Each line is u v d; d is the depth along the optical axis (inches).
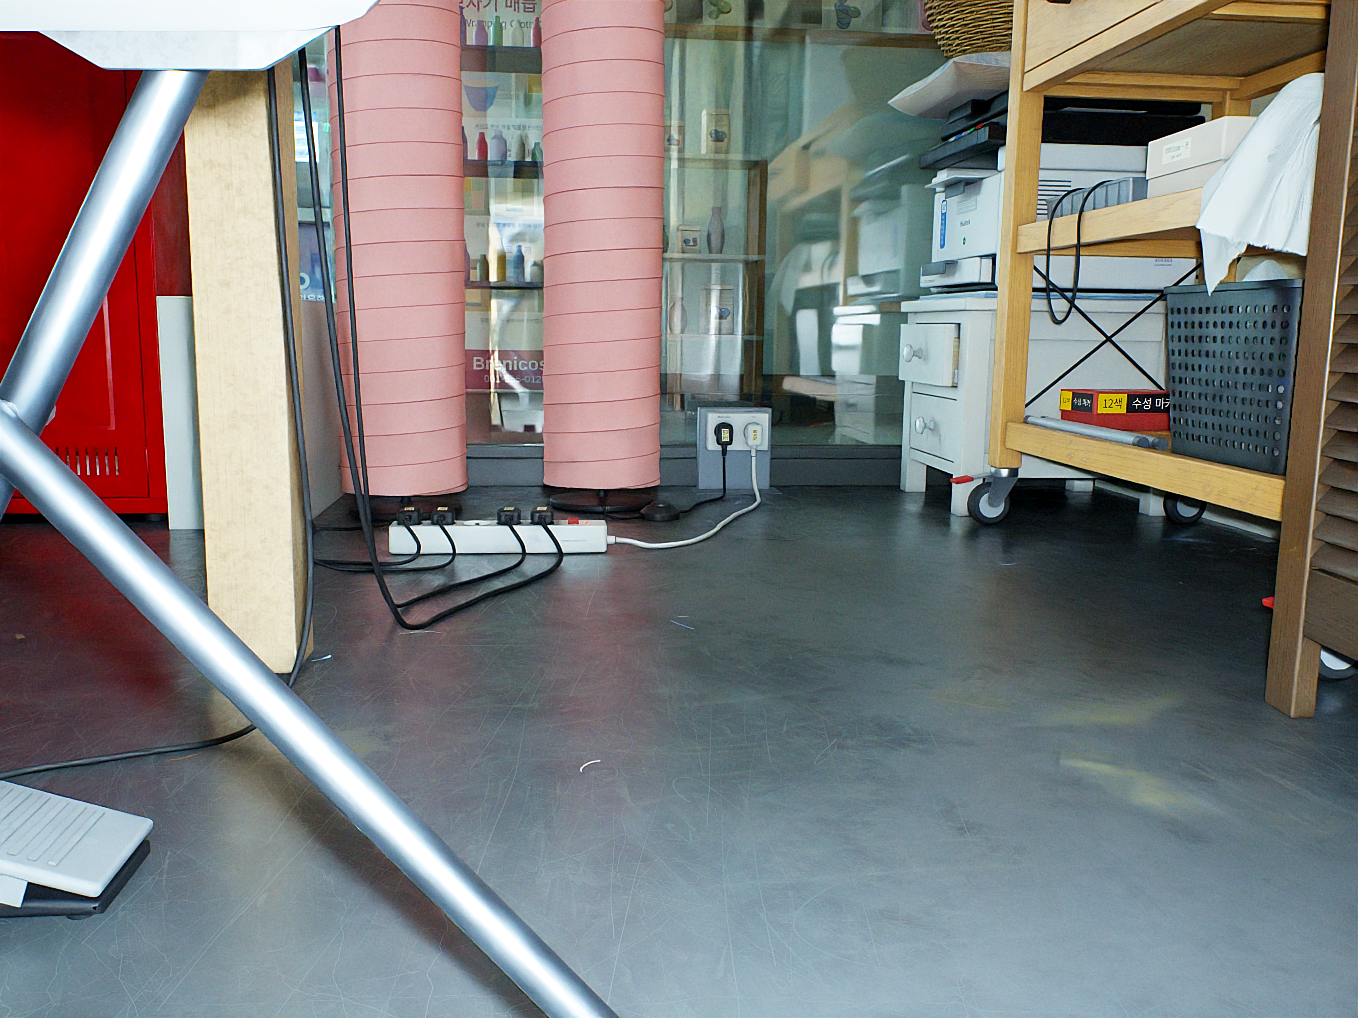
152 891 26.51
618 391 79.39
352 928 25.02
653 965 23.73
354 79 71.91
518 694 41.02
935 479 97.77
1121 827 30.68
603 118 76.43
